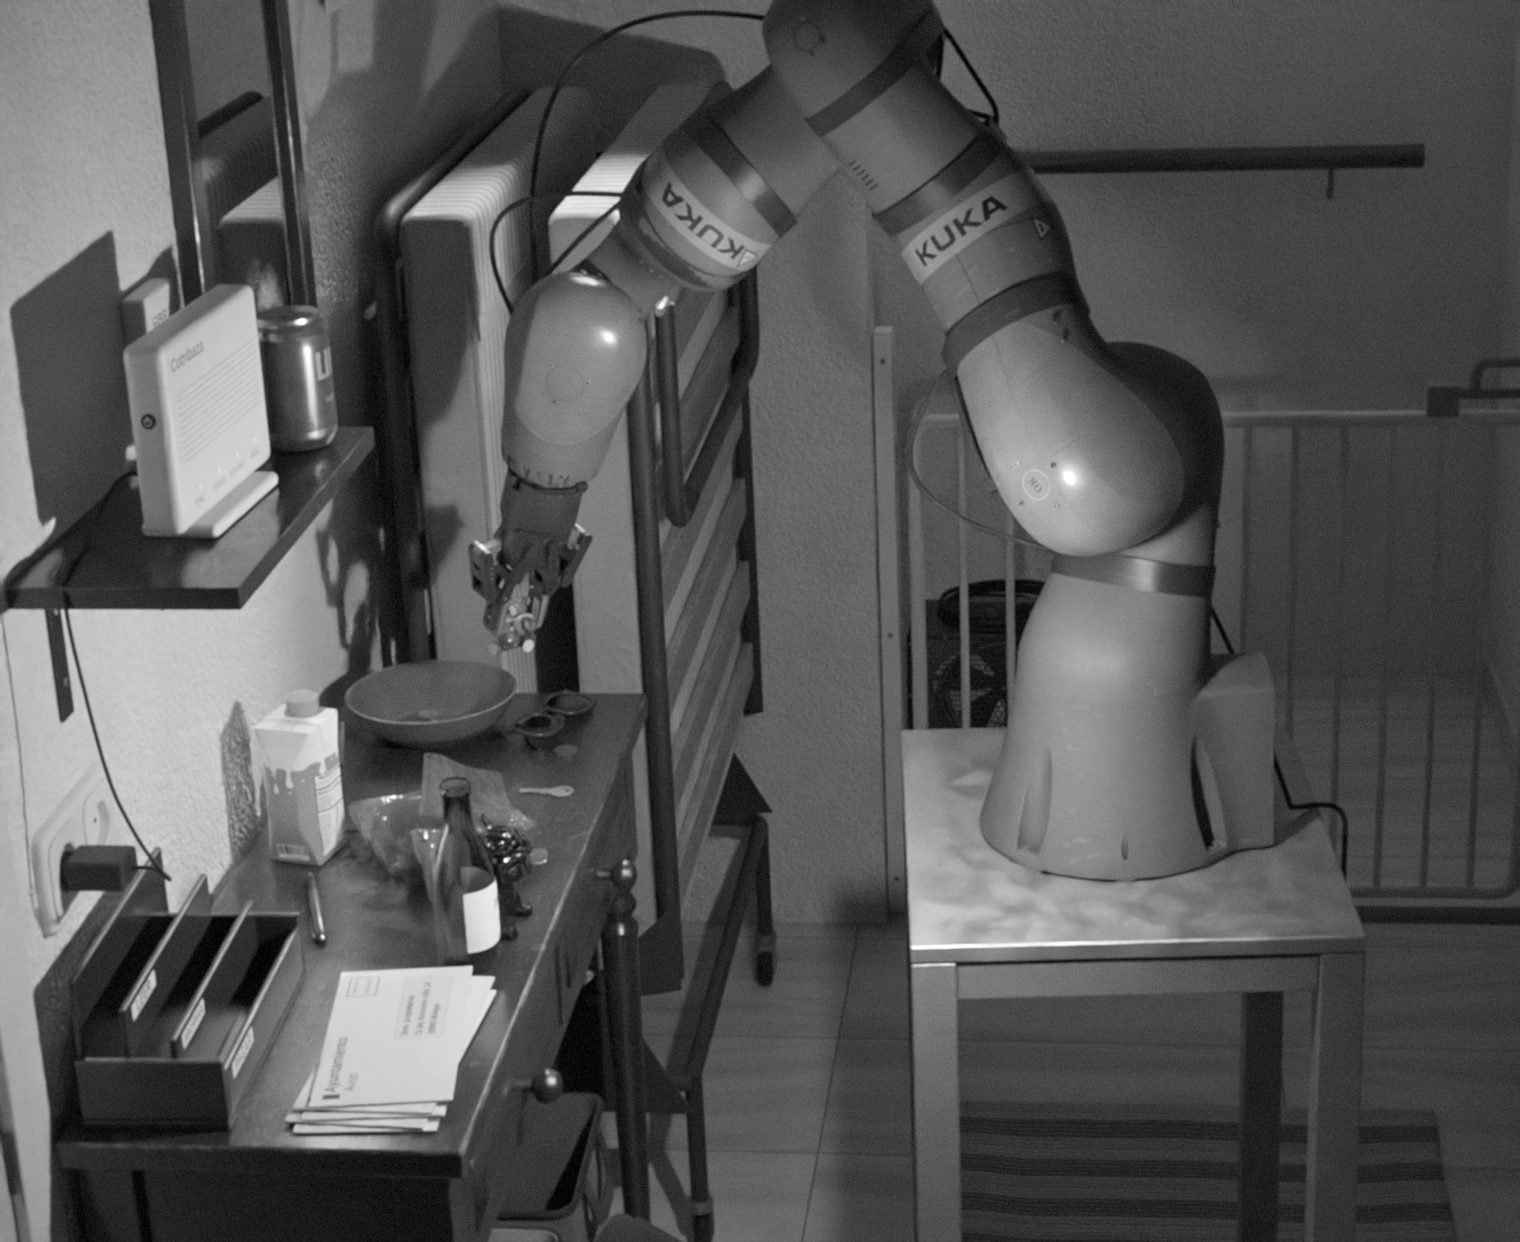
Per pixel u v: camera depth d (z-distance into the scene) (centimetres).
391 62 324.0
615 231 262.5
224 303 223.4
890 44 236.4
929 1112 239.7
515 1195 310.8
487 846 243.1
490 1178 226.5
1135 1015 391.5
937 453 499.6
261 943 238.8
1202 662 245.4
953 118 238.3
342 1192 217.9
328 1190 218.0
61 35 221.6
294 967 236.2
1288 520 496.7
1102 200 480.9
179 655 249.7
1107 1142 359.2
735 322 374.5
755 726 412.4
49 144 219.0
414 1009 231.0
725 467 364.7
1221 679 247.3
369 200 314.3
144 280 240.7
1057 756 245.2
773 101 250.1
